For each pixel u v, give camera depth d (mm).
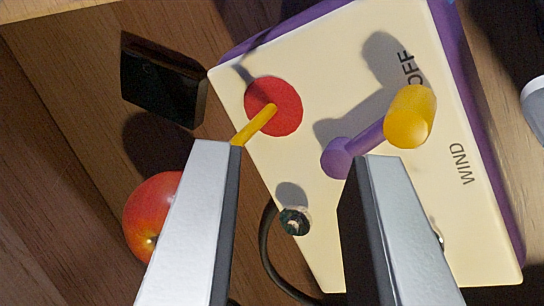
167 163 311
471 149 155
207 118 274
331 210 195
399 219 63
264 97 178
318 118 174
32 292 303
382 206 64
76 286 330
